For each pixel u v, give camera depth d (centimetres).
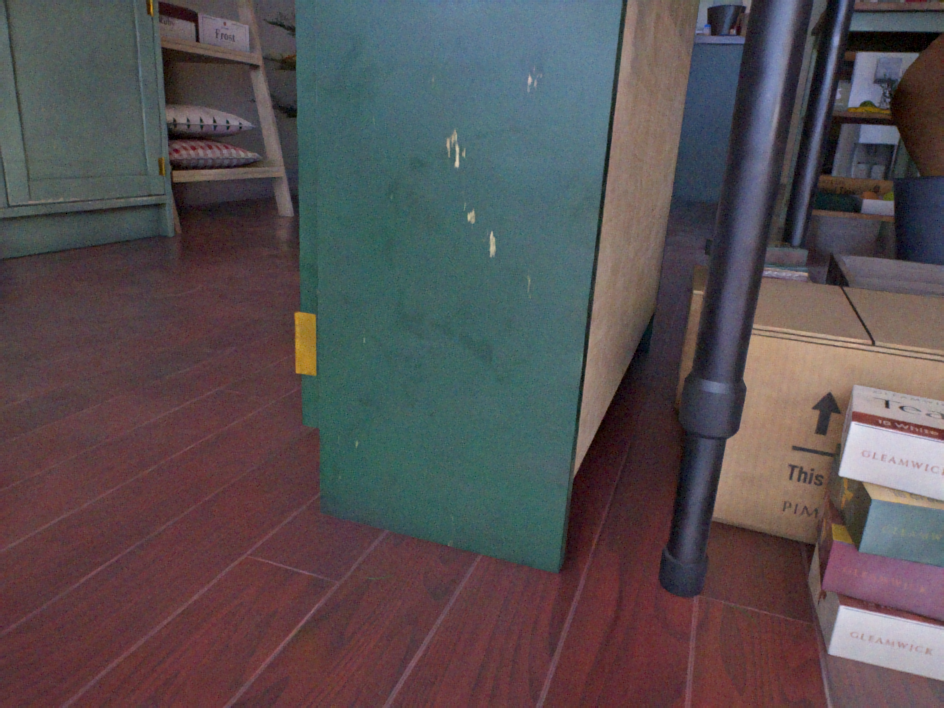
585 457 71.2
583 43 41.4
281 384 86.0
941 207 104.6
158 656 41.6
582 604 48.6
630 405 86.2
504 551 52.8
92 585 47.5
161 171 178.8
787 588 51.8
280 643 43.2
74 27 150.5
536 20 41.9
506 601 48.4
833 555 44.6
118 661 41.0
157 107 174.5
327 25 46.4
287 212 241.0
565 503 50.0
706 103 405.0
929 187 104.6
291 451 68.6
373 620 45.8
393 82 45.9
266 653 42.3
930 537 41.7
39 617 44.2
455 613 46.9
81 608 45.2
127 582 48.0
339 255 50.8
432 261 48.4
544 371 47.8
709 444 46.5
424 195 47.3
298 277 146.3
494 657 43.2
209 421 74.2
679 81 83.8
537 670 42.3
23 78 141.6
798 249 88.0
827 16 88.9
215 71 258.1
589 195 43.6
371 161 48.0
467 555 53.4
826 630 46.2
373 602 47.5
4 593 46.1
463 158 45.7
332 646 43.2
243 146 279.4
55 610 44.9
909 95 124.3
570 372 47.2
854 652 44.6
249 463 65.7
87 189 159.0
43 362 88.4
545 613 47.5
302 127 49.4
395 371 51.8
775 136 40.3
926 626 42.8
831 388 54.2
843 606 44.0
